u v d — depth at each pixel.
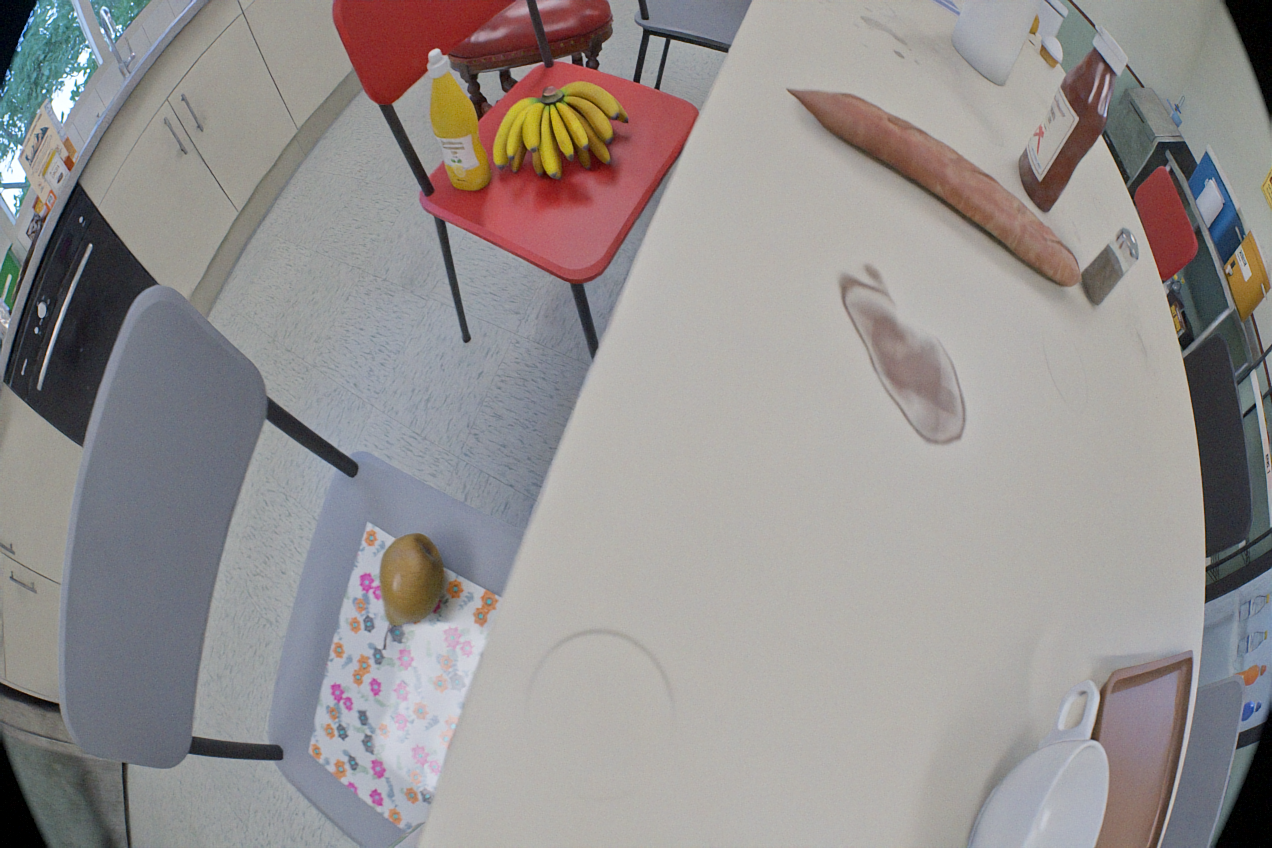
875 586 0.191
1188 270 0.833
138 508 0.201
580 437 0.218
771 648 0.183
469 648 0.441
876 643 0.181
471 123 0.567
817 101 0.285
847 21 0.394
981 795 0.143
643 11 0.859
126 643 0.168
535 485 0.968
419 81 1.555
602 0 0.913
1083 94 0.183
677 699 0.177
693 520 0.204
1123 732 0.124
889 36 0.393
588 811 0.159
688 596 0.192
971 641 0.176
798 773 0.162
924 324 0.242
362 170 1.358
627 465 0.213
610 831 0.155
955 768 0.153
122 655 0.159
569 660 0.183
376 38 0.447
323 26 1.154
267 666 0.786
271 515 0.925
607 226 0.636
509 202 0.657
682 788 0.163
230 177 1.040
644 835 0.155
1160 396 0.228
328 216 1.285
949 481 0.208
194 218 0.934
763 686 0.178
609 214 0.644
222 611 0.819
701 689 0.178
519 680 0.179
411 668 0.429
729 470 0.212
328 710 0.401
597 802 0.160
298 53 1.106
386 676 0.424
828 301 0.246
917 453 0.213
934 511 0.202
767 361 0.232
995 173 0.310
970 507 0.202
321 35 1.169
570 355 1.074
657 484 0.210
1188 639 0.127
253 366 0.334
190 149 0.808
